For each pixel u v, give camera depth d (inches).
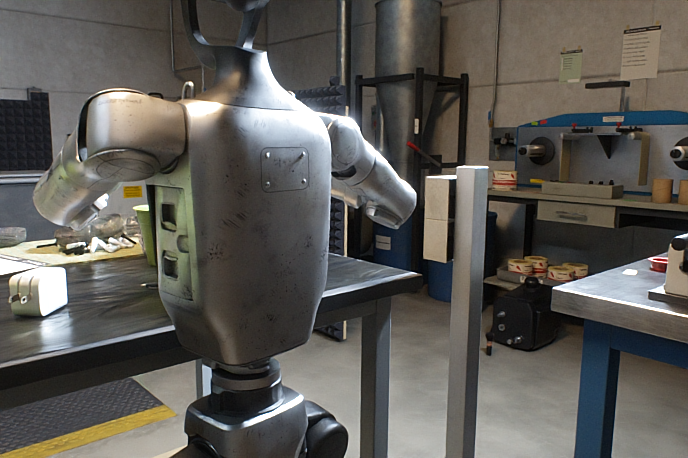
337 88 114.93
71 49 197.19
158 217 24.88
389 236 170.30
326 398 96.66
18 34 186.31
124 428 85.79
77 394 97.12
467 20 169.44
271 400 27.25
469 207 38.97
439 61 178.61
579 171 137.90
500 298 121.66
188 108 22.75
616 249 142.76
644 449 81.22
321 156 26.64
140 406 92.82
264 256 24.79
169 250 24.60
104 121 21.42
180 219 23.73
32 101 135.89
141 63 213.41
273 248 25.10
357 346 121.38
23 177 118.76
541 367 110.69
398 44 160.88
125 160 21.44
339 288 37.00
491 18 163.30
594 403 36.94
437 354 117.11
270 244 24.93
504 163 164.54
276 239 25.14
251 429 26.07
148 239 42.38
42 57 191.66
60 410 91.33
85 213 27.29
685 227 127.68
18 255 45.90
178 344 29.08
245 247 23.94
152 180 24.49
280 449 27.27
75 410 91.36
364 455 43.13
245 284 24.27
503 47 161.28
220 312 23.70
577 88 146.39
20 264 41.65
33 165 137.39
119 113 21.52
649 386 102.35
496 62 161.90
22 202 117.76
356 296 36.96
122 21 207.13
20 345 26.28
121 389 99.19
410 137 168.54
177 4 219.67
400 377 105.52
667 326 32.33
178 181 23.12
